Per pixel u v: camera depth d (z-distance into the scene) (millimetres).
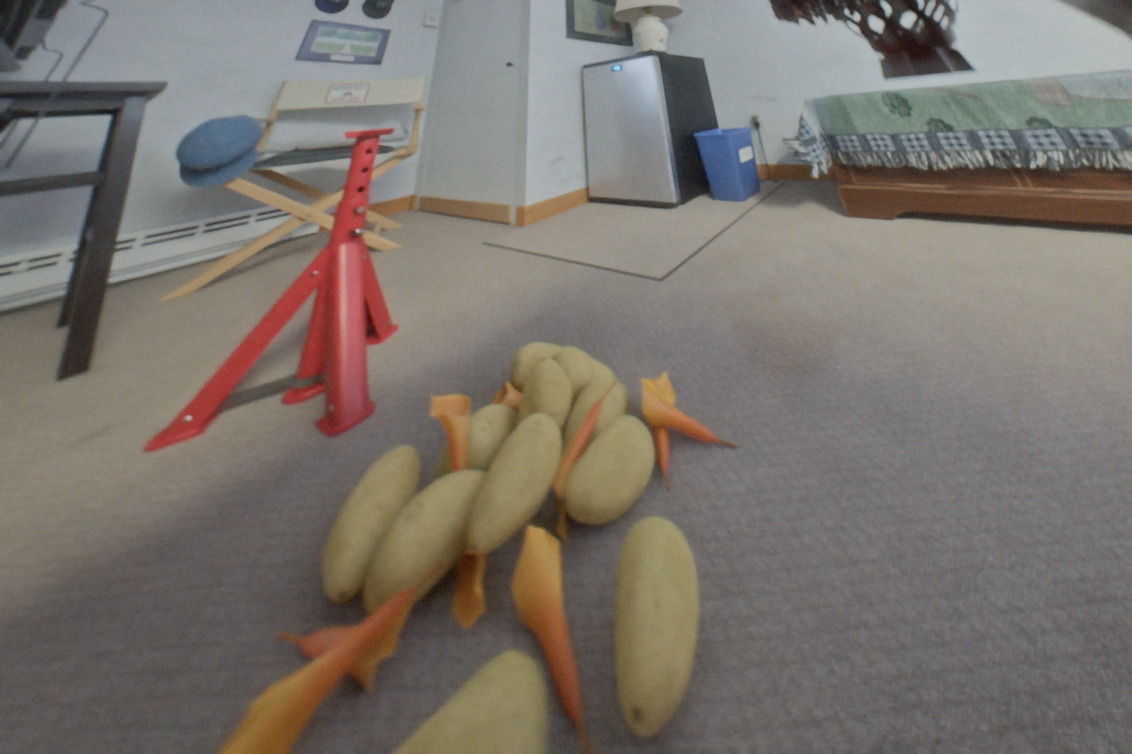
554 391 446
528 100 1577
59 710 266
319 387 574
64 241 1103
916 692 239
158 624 309
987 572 294
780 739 227
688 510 359
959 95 1052
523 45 1728
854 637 266
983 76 1446
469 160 1673
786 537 330
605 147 1614
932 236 939
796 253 912
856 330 602
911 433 417
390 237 1363
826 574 302
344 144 1287
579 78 1874
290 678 253
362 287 626
